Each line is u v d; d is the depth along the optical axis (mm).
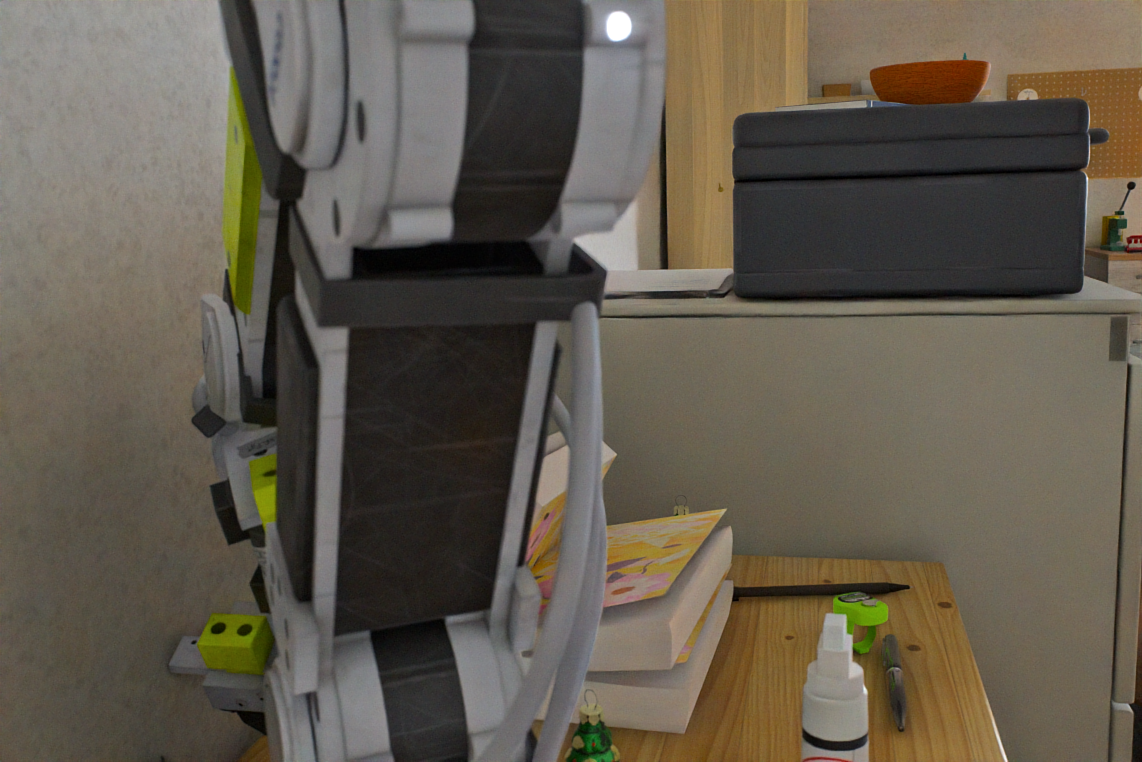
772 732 674
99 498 558
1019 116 931
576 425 287
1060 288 946
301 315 308
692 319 1006
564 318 297
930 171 954
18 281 501
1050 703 994
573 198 249
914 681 737
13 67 497
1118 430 945
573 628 338
